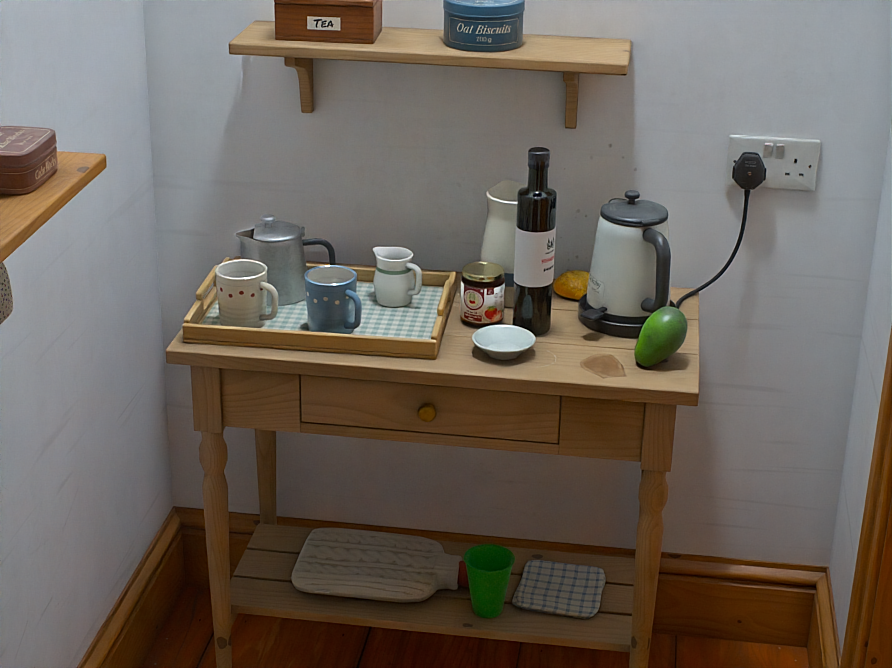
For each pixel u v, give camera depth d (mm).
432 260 2700
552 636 2560
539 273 2381
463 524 2907
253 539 2816
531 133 2581
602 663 2828
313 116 2625
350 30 2423
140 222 2667
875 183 2529
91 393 2492
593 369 2325
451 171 2629
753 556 2843
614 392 2281
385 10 2533
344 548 2727
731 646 2881
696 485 2802
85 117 2372
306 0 2408
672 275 2646
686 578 2862
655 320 2314
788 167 2530
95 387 2508
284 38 2440
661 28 2479
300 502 2940
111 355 2573
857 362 2660
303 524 2952
